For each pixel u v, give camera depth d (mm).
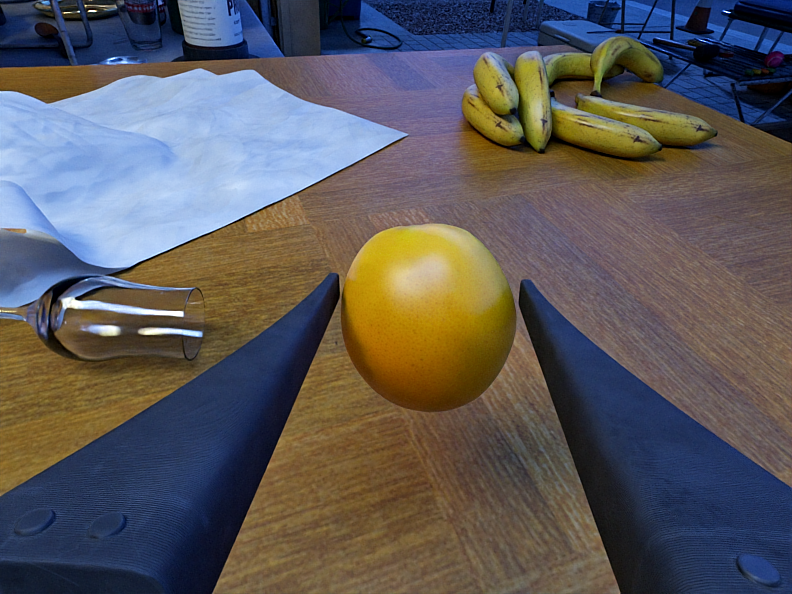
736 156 582
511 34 4515
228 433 94
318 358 309
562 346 130
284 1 3016
